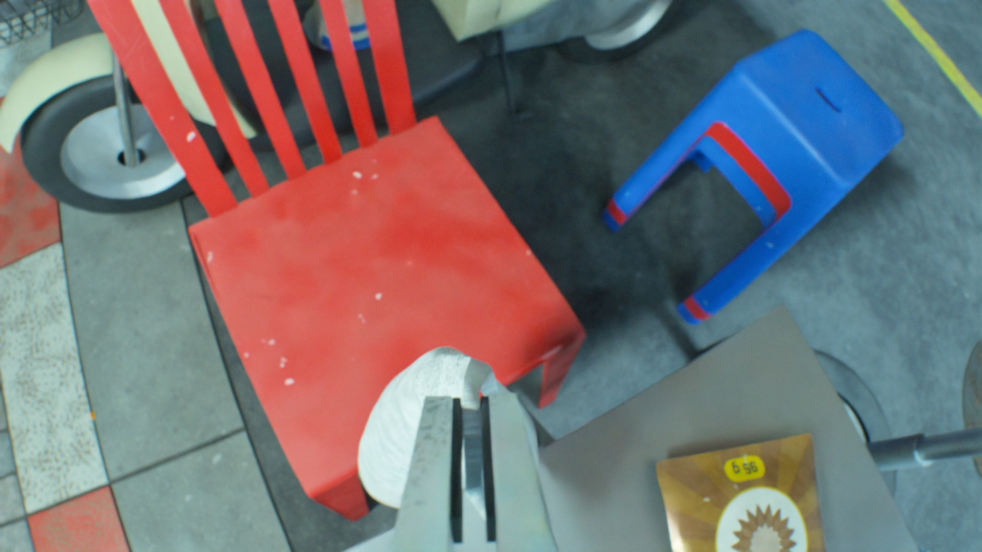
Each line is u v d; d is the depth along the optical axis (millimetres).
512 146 1282
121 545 849
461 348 643
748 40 1566
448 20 1006
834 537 322
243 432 966
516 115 1298
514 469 94
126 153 876
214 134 988
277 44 956
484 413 110
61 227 1076
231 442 955
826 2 1750
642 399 346
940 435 634
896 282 1285
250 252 666
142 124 889
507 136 1291
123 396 955
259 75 580
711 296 1043
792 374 365
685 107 1406
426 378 163
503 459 96
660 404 346
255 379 602
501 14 929
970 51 1842
